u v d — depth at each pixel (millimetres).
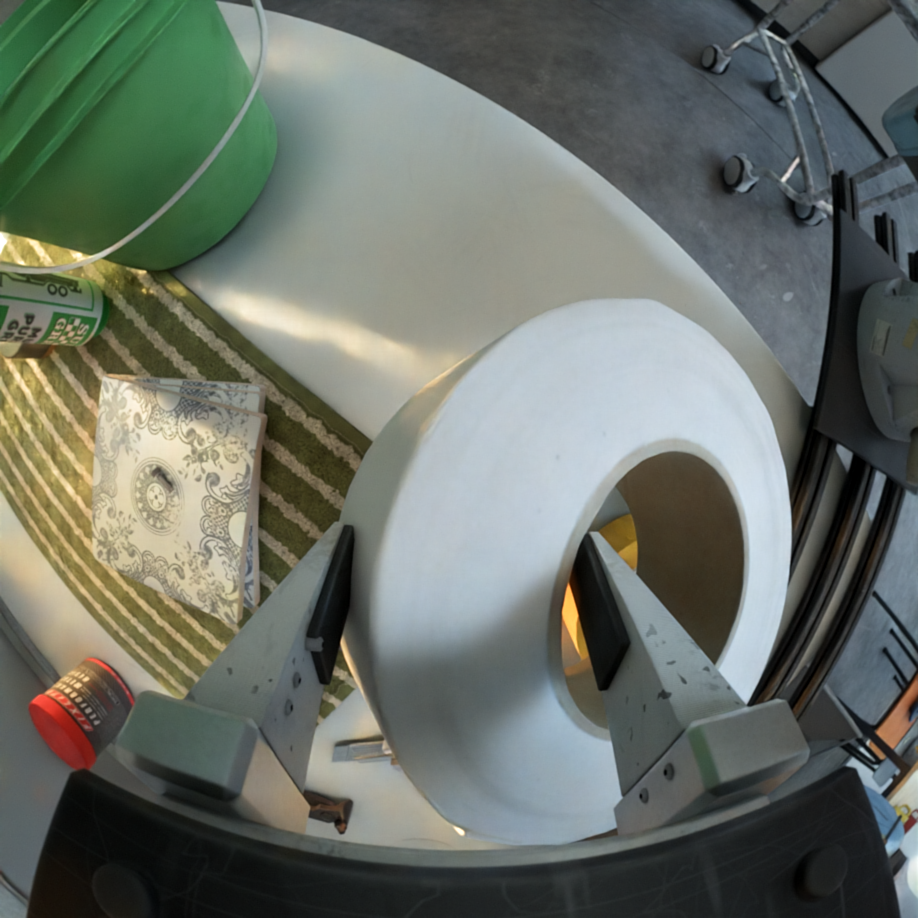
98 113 77
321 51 206
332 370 243
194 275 234
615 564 82
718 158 905
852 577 262
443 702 74
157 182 138
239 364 238
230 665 52
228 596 235
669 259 231
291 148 221
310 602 68
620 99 886
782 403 243
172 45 80
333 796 295
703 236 949
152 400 218
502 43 859
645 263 232
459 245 232
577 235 230
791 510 245
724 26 783
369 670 73
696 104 874
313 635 64
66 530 258
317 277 235
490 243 232
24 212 88
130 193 130
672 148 908
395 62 210
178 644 269
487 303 237
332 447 246
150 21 60
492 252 233
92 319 210
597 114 899
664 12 795
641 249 230
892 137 79
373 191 227
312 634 64
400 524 74
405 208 229
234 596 235
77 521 256
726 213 934
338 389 245
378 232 231
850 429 218
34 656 287
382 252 233
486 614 79
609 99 887
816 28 533
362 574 81
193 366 238
